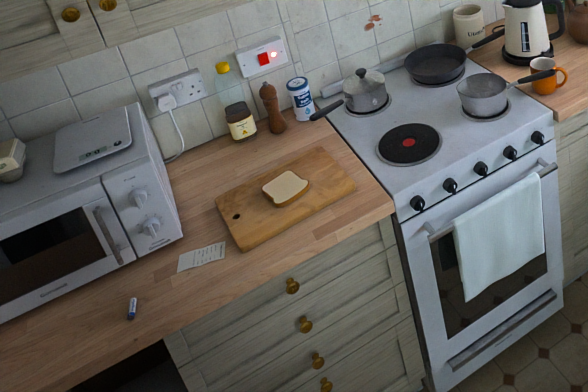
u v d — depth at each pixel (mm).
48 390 1108
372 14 1964
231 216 1433
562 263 1914
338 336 1533
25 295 1245
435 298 1632
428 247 1556
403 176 1503
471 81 1774
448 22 2146
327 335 1501
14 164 1283
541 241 1710
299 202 1444
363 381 1635
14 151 1304
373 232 1491
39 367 1141
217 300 1248
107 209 1283
